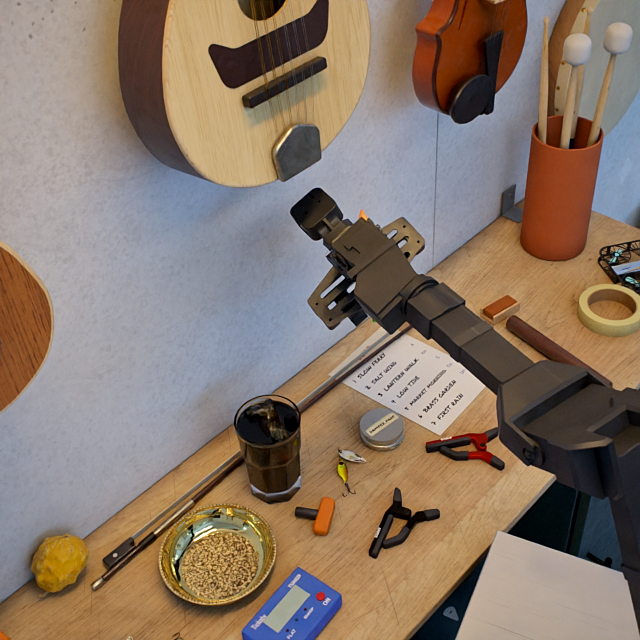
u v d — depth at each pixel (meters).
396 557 1.166
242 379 1.331
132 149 0.997
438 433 1.317
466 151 1.524
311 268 1.339
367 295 0.891
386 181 1.387
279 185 1.206
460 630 1.044
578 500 1.456
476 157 1.557
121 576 1.168
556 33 1.557
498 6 1.192
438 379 1.399
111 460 1.192
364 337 1.481
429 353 1.443
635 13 1.642
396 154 1.376
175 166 0.908
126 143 0.988
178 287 1.146
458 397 1.369
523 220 1.607
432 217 1.534
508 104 1.560
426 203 1.500
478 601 1.071
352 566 1.160
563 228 1.552
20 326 0.815
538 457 0.745
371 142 1.316
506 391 0.779
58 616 1.130
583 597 1.067
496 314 1.479
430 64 1.153
